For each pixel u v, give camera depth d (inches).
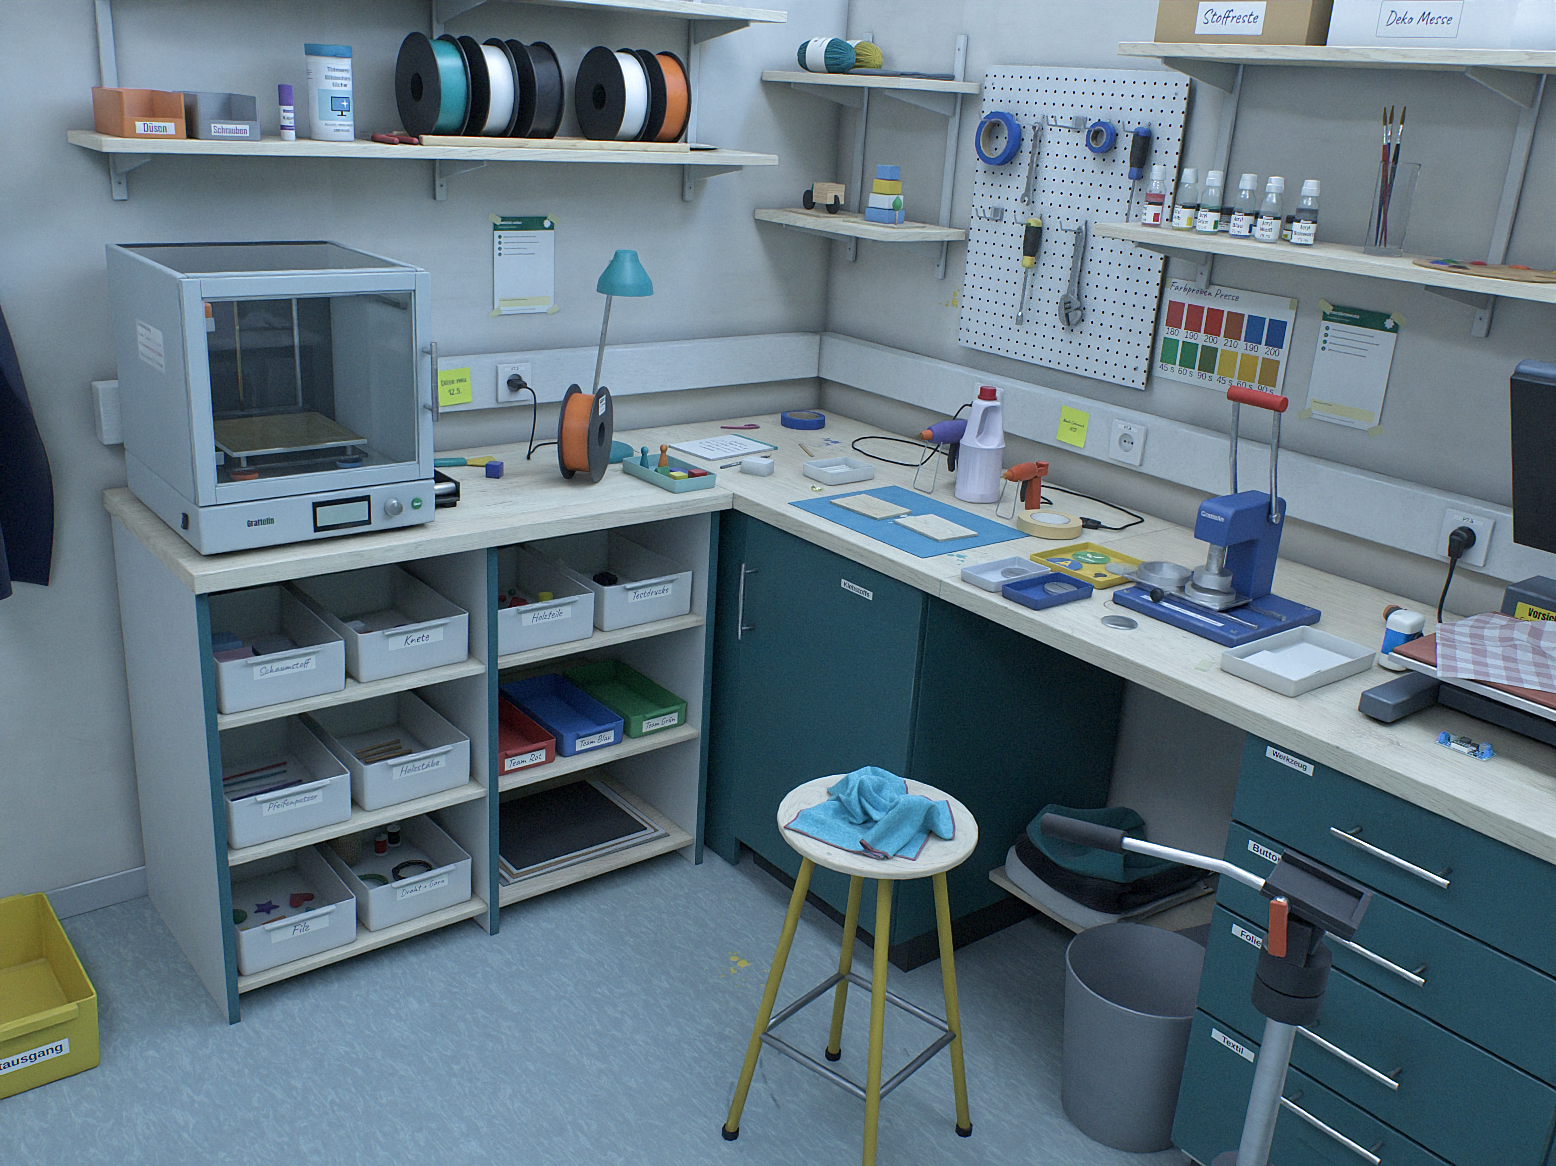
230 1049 100.79
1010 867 114.86
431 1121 95.15
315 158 109.25
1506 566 92.75
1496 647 79.25
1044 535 109.08
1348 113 98.70
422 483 100.72
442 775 110.31
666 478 115.14
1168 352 113.44
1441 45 84.01
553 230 123.56
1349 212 99.79
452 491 107.58
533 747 114.28
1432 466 98.00
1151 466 113.80
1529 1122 72.08
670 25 124.85
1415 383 98.01
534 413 119.71
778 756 118.88
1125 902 108.42
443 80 104.55
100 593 108.91
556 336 127.01
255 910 112.30
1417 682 81.40
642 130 116.63
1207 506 92.22
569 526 107.32
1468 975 73.41
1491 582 96.06
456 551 101.90
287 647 104.75
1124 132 112.42
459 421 123.53
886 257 137.44
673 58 118.39
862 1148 95.19
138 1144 91.54
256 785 109.23
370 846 122.48
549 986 109.97
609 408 117.69
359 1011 105.69
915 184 132.79
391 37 110.11
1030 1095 101.30
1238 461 107.39
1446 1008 74.68
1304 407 104.94
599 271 127.77
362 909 111.09
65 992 104.68
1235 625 90.72
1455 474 96.82
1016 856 115.23
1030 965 116.55
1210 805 117.46
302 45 106.19
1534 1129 71.93
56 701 109.26
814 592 111.47
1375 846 74.77
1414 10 84.98
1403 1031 76.89
